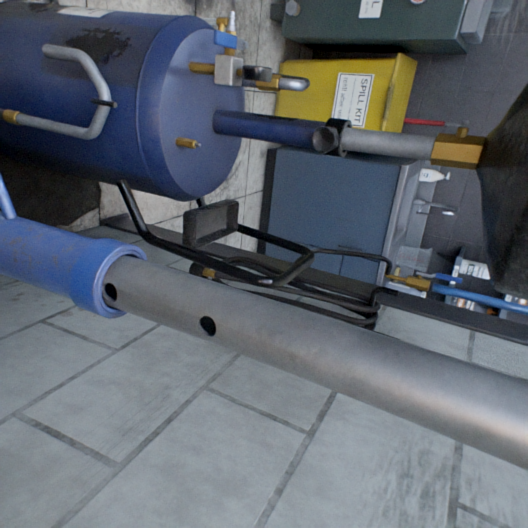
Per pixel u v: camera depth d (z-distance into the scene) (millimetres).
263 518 644
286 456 748
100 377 895
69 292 399
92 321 1090
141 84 880
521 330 1250
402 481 731
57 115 992
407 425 852
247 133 982
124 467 702
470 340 1187
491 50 2758
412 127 3042
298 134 925
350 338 311
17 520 619
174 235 1723
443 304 1357
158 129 903
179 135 938
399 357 297
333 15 2397
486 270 2886
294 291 1131
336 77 2635
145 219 2010
